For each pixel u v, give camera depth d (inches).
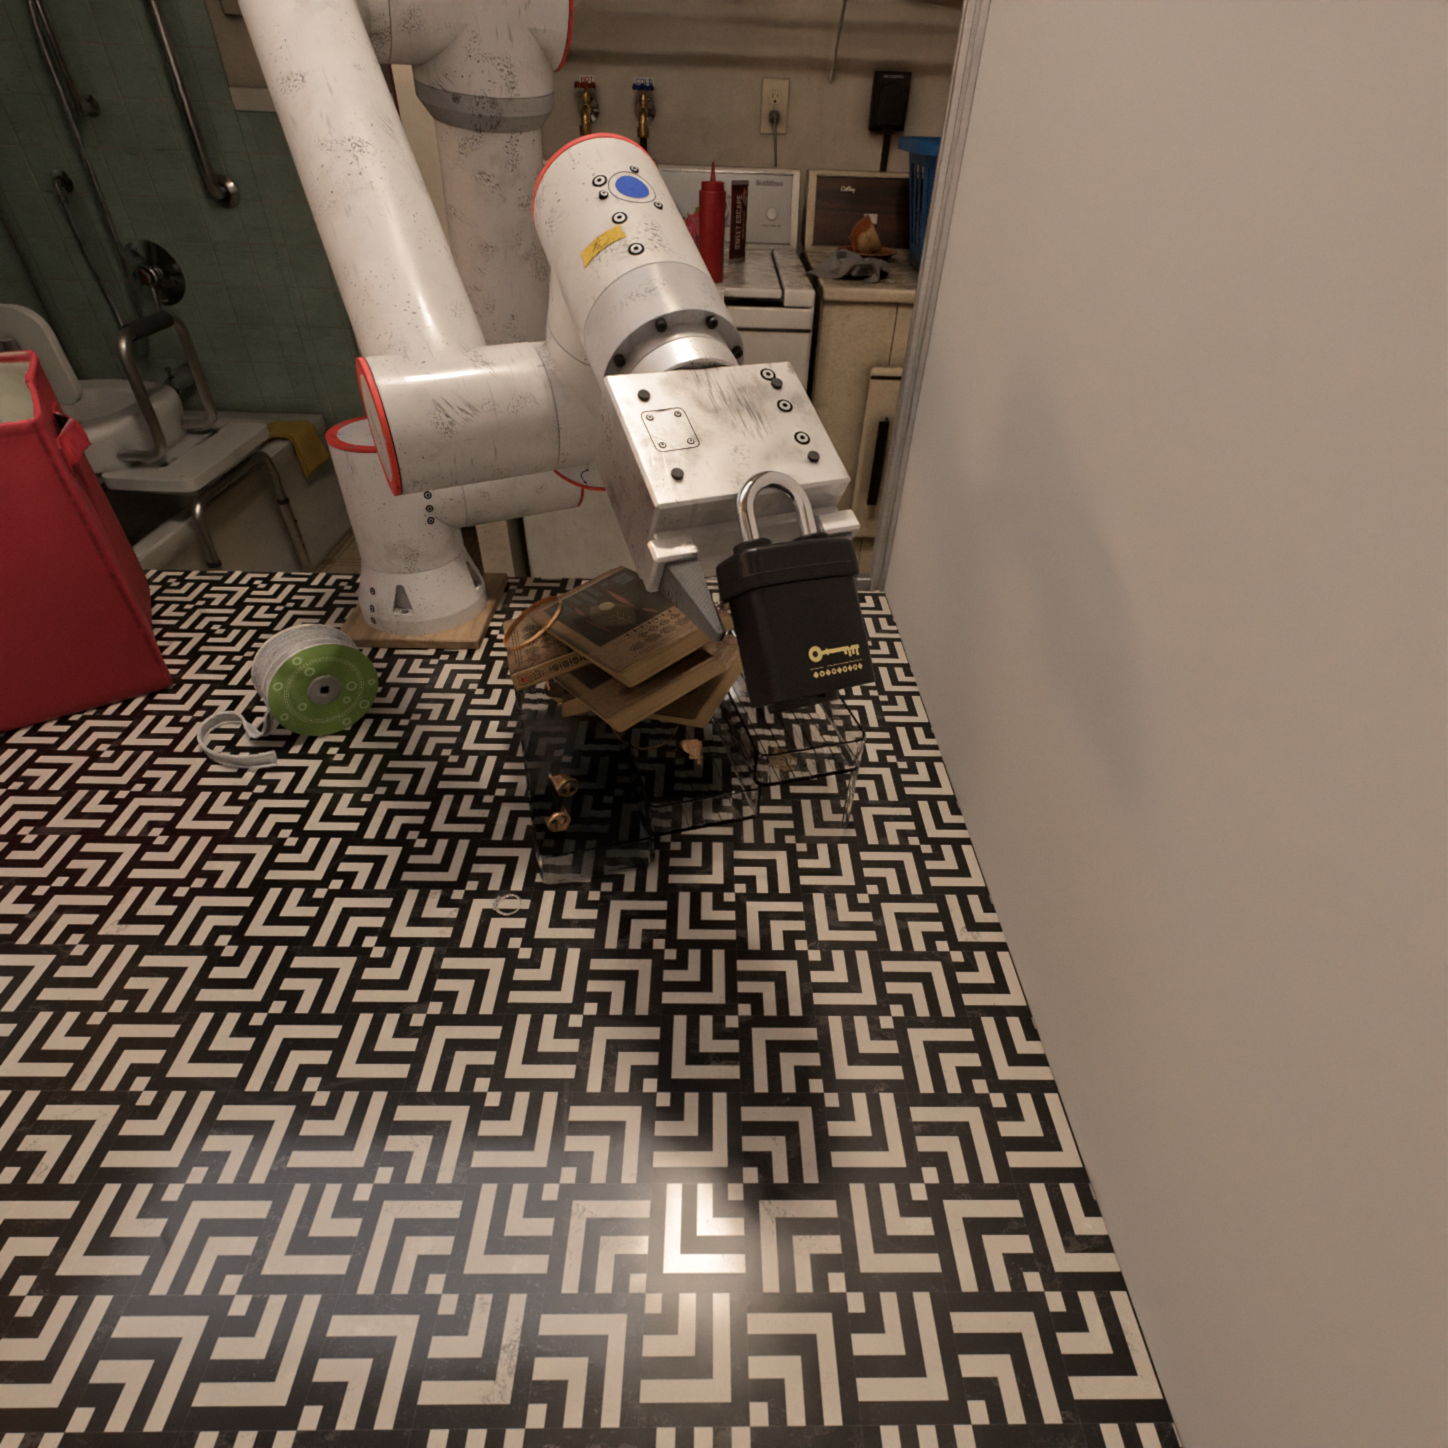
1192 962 15.04
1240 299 13.97
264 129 82.31
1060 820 20.66
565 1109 19.81
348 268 18.69
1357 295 11.46
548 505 36.26
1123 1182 17.35
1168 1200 15.69
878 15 76.77
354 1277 16.89
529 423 18.74
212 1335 16.04
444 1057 20.78
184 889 24.83
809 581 13.17
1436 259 10.22
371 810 27.77
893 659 36.28
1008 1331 16.49
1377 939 10.95
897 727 32.34
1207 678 14.73
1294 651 12.57
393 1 22.05
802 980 22.91
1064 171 21.01
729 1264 17.29
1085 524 19.55
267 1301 16.52
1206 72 15.04
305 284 91.45
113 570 29.56
